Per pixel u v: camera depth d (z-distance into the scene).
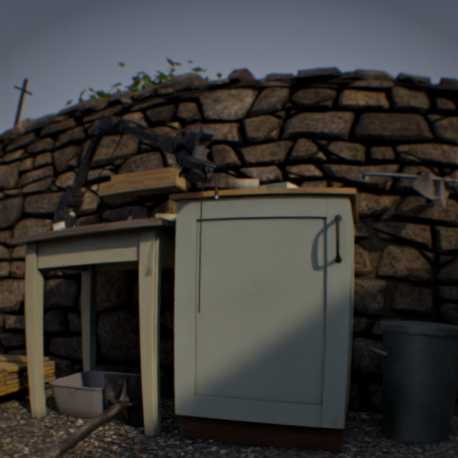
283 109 1.843
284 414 1.377
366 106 1.710
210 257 1.376
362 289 1.859
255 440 1.479
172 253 1.619
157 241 1.463
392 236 1.808
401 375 1.465
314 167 1.843
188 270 1.394
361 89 1.715
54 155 2.190
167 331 2.151
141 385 1.636
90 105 2.043
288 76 1.820
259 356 1.380
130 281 2.191
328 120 1.771
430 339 1.383
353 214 1.529
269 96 1.827
